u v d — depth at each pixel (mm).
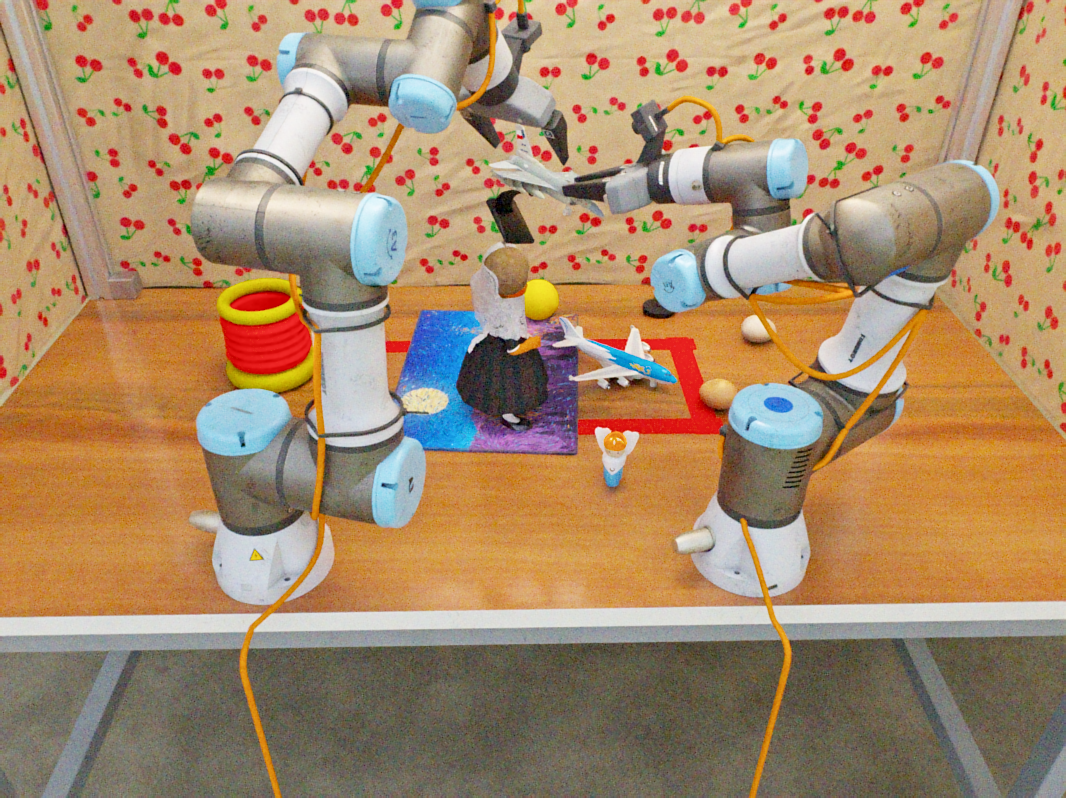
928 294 820
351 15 1276
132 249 1483
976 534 1011
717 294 885
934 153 1414
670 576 955
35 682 1731
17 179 1285
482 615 919
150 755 1599
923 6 1289
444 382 1268
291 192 719
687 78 1343
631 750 1608
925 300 824
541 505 1051
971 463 1119
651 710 1679
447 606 919
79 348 1353
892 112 1379
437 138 1386
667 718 1665
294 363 1240
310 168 1408
